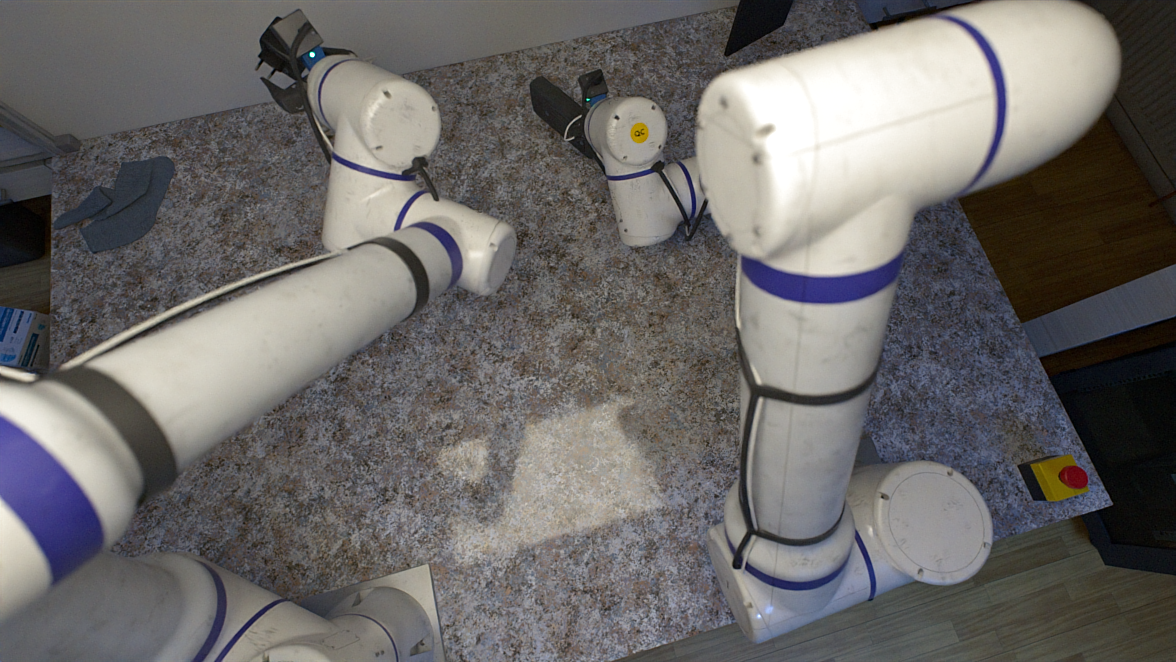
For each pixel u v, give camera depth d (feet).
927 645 5.469
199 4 3.172
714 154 1.178
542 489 3.208
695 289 3.581
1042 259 6.698
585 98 3.010
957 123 0.994
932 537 2.252
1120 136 7.215
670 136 3.912
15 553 0.802
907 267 3.648
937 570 2.216
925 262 3.660
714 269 3.623
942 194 1.113
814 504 1.780
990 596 5.606
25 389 0.902
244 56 3.558
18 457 0.823
